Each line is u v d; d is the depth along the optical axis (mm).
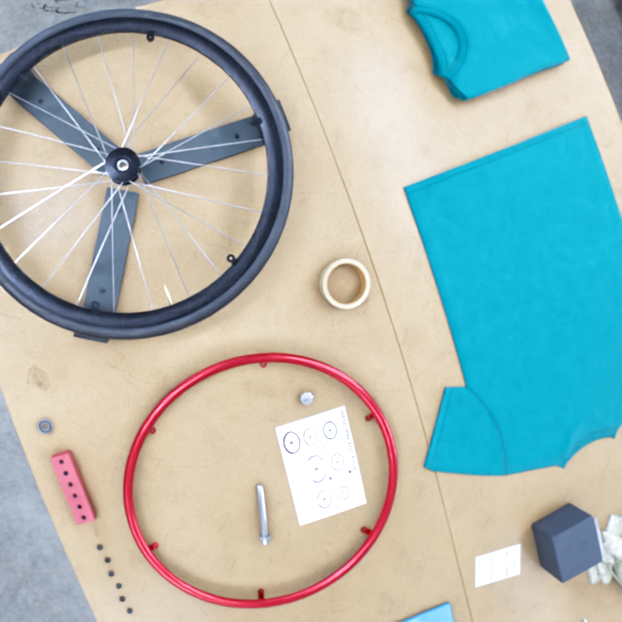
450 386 997
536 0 1039
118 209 955
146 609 949
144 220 1025
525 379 993
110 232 1012
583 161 1040
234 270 922
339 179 1035
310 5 1070
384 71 1058
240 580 957
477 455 978
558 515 946
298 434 987
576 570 883
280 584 956
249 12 1067
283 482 978
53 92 965
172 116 1045
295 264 1019
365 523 969
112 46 1058
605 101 1059
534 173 1036
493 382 993
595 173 1037
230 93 1050
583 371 995
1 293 1010
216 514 971
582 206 1030
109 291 1002
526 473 977
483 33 1031
